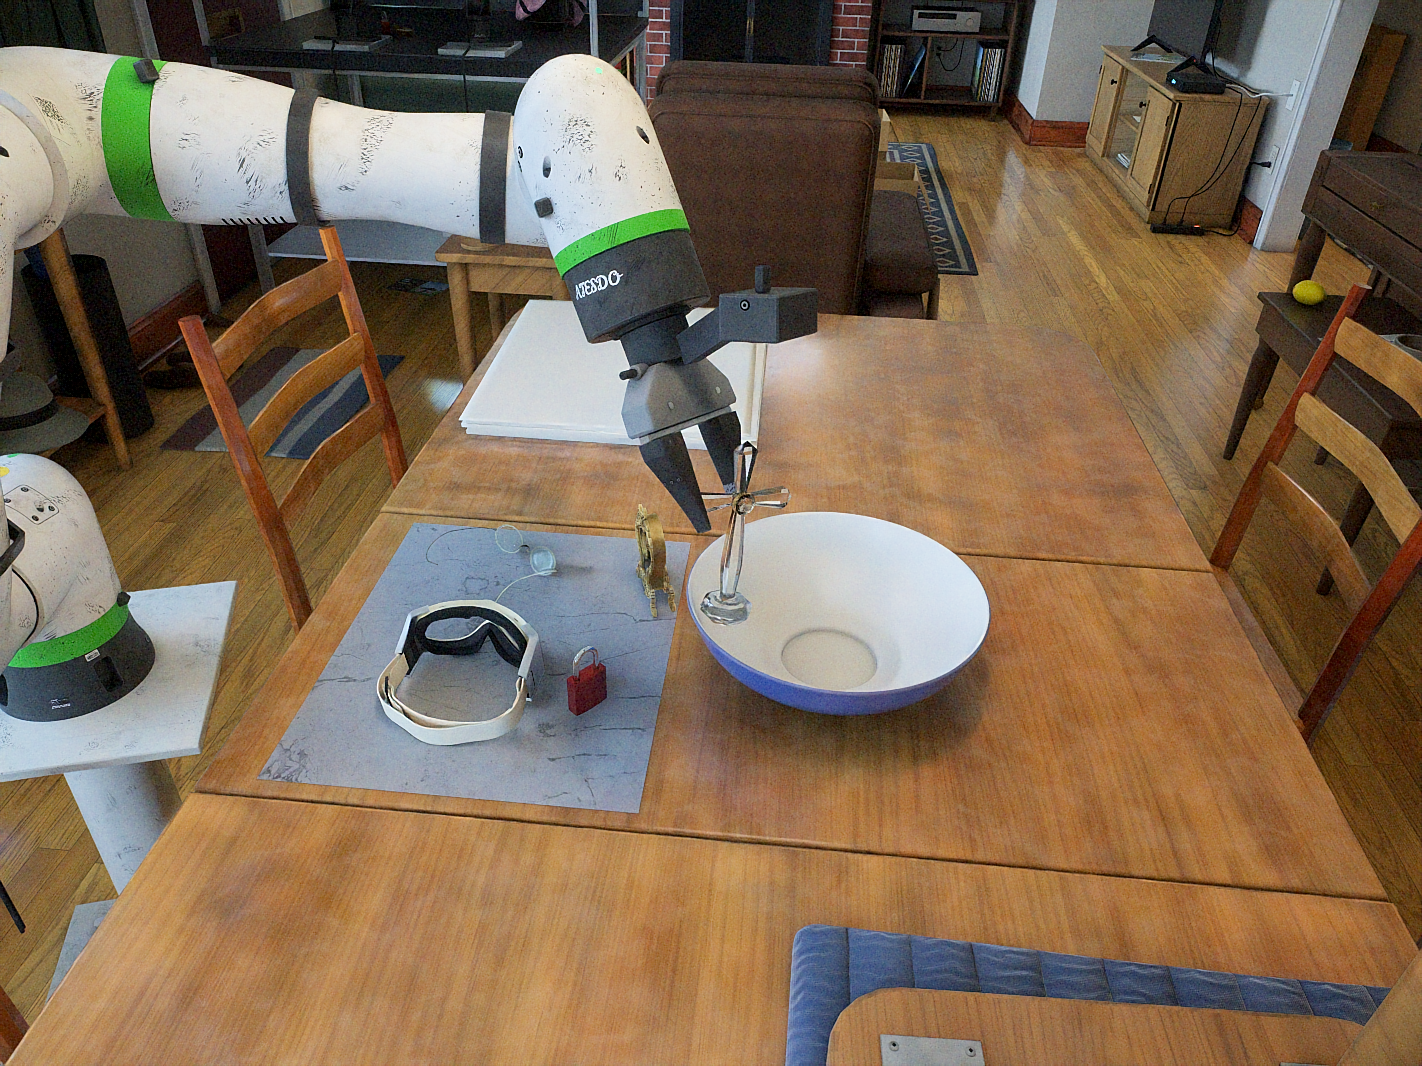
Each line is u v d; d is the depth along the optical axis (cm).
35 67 76.8
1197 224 493.2
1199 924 79.9
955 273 428.3
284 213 85.0
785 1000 73.7
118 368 284.8
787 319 70.6
